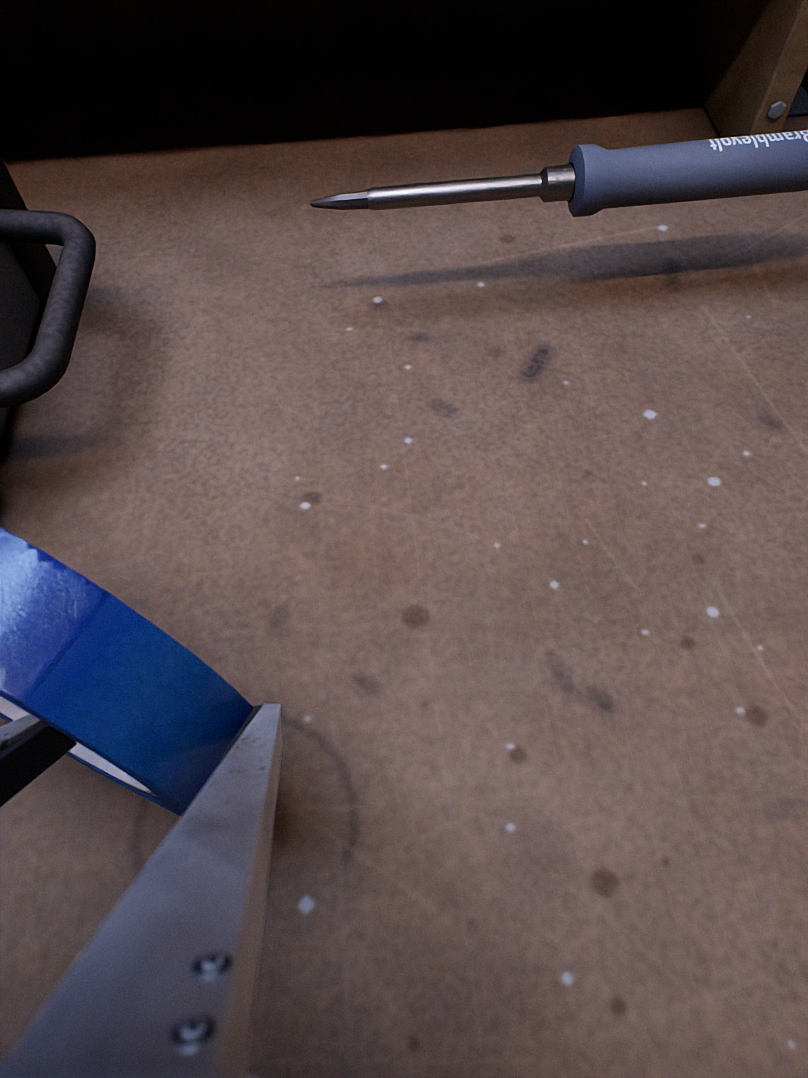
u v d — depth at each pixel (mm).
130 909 85
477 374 314
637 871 213
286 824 222
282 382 315
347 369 317
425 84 431
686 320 327
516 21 444
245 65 451
